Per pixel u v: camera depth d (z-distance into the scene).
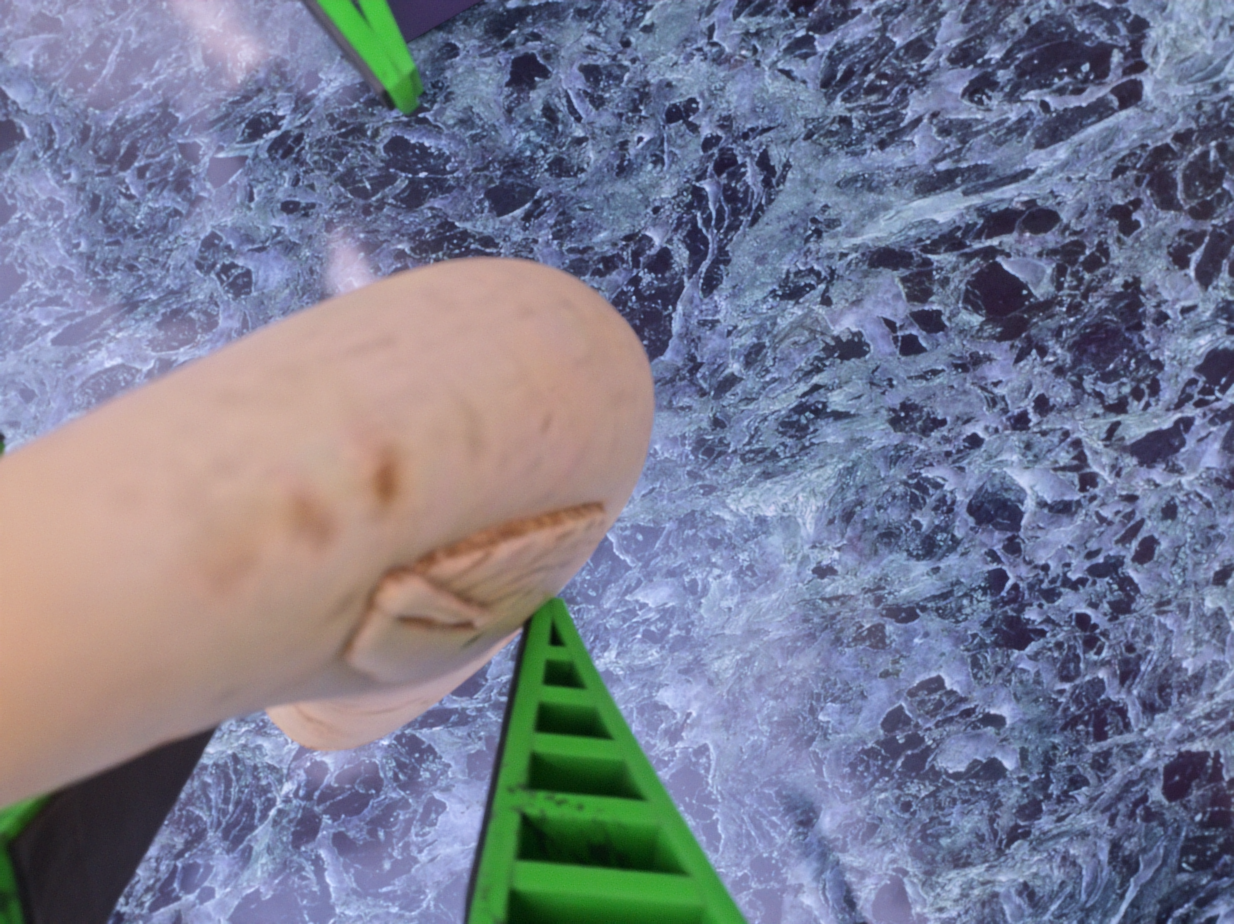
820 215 0.464
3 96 0.453
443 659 0.092
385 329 0.063
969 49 0.459
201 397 0.051
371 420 0.056
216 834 0.484
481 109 0.457
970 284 0.468
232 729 0.479
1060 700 0.486
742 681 0.482
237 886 0.486
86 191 0.457
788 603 0.480
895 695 0.484
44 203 0.457
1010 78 0.461
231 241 0.460
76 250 0.459
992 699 0.486
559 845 0.089
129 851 0.099
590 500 0.097
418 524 0.061
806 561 0.478
